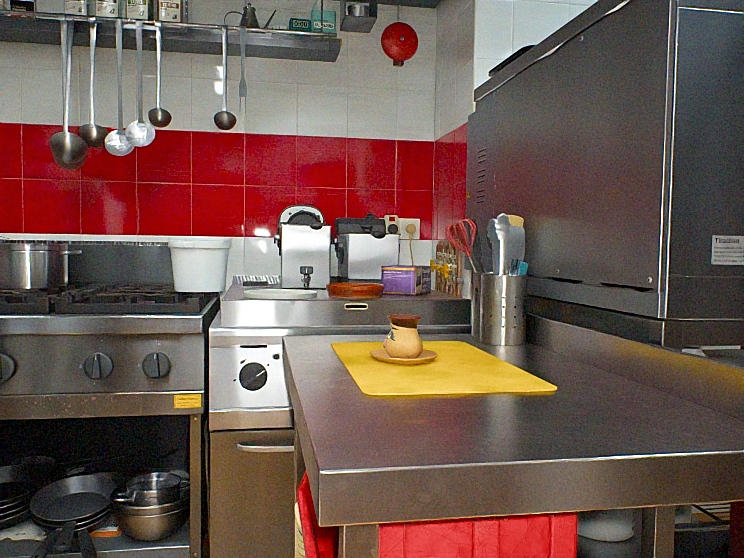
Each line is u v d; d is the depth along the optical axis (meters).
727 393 0.884
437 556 0.785
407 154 2.570
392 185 2.567
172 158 2.417
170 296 1.796
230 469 1.667
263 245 2.493
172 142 2.413
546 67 1.515
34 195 2.342
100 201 2.381
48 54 2.322
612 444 0.744
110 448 2.378
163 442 2.410
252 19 2.324
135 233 2.409
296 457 1.560
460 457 0.690
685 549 1.683
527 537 0.803
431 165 2.589
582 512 1.880
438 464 0.668
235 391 1.653
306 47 2.321
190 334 1.755
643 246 1.131
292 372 1.147
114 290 1.940
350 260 2.034
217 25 2.215
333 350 1.385
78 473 2.335
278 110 2.473
